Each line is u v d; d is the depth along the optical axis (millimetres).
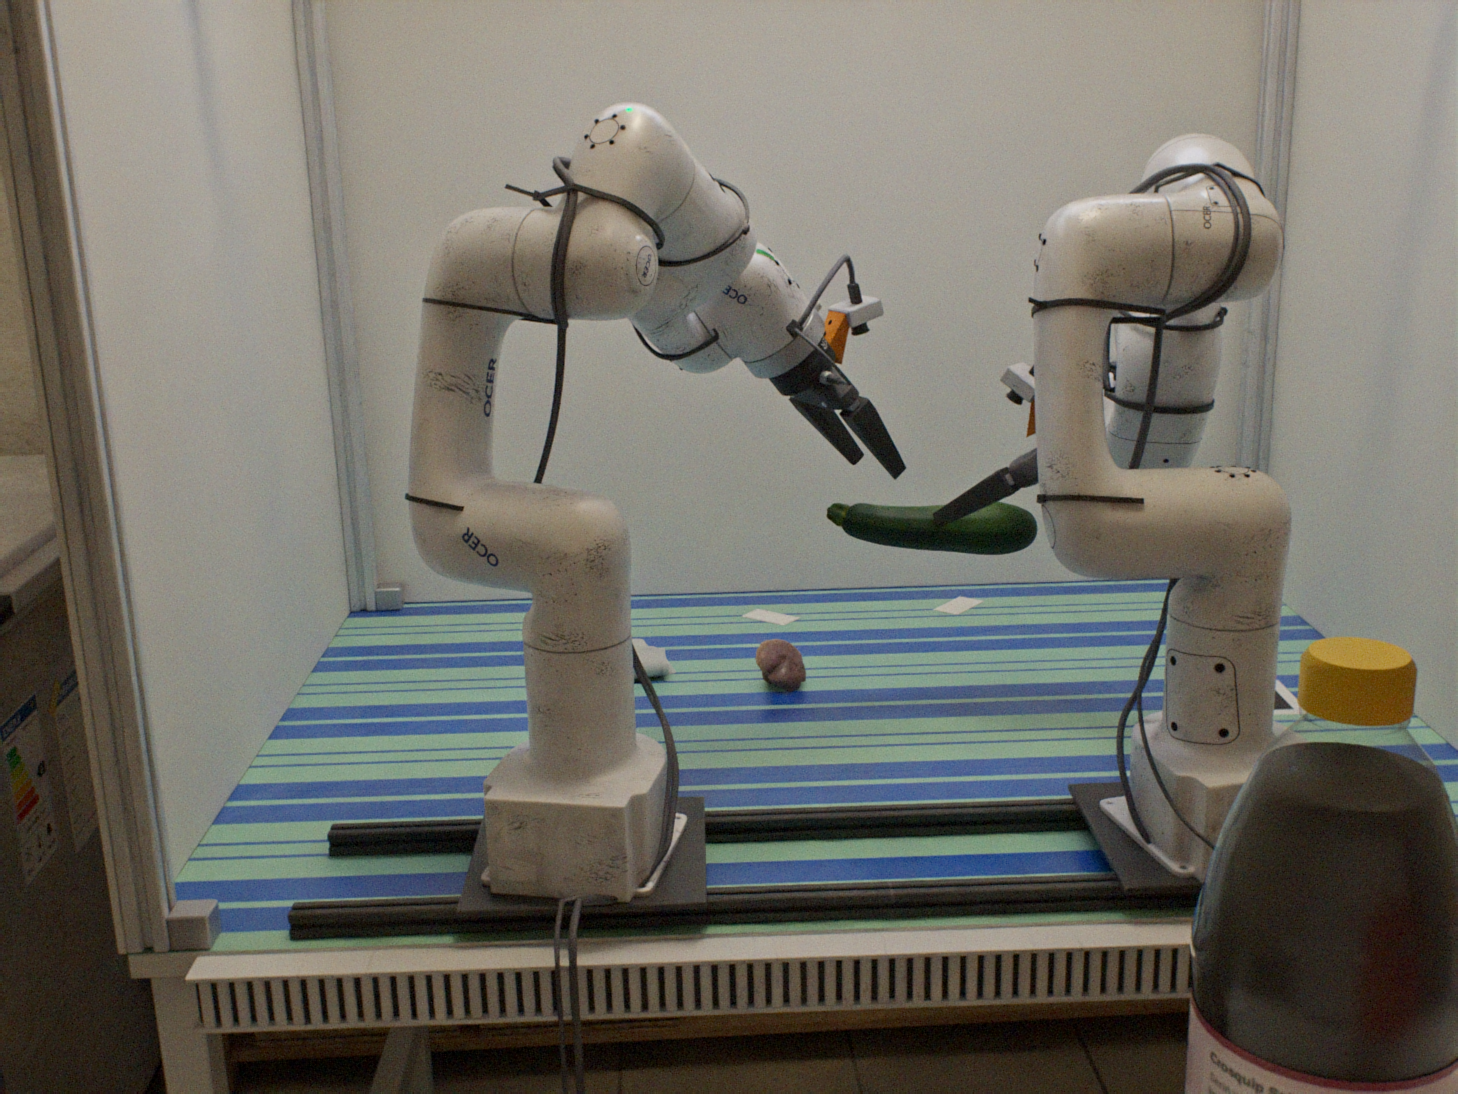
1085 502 1115
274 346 1579
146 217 1221
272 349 1572
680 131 1766
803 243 1804
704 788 1377
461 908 1129
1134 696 1232
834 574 1913
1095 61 1756
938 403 1858
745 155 1775
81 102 1098
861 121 1768
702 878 1163
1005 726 1493
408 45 1735
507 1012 1118
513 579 1136
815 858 1246
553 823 1124
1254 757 1159
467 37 1734
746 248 1251
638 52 1742
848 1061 2258
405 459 1862
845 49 1747
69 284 1001
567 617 1118
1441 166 1407
